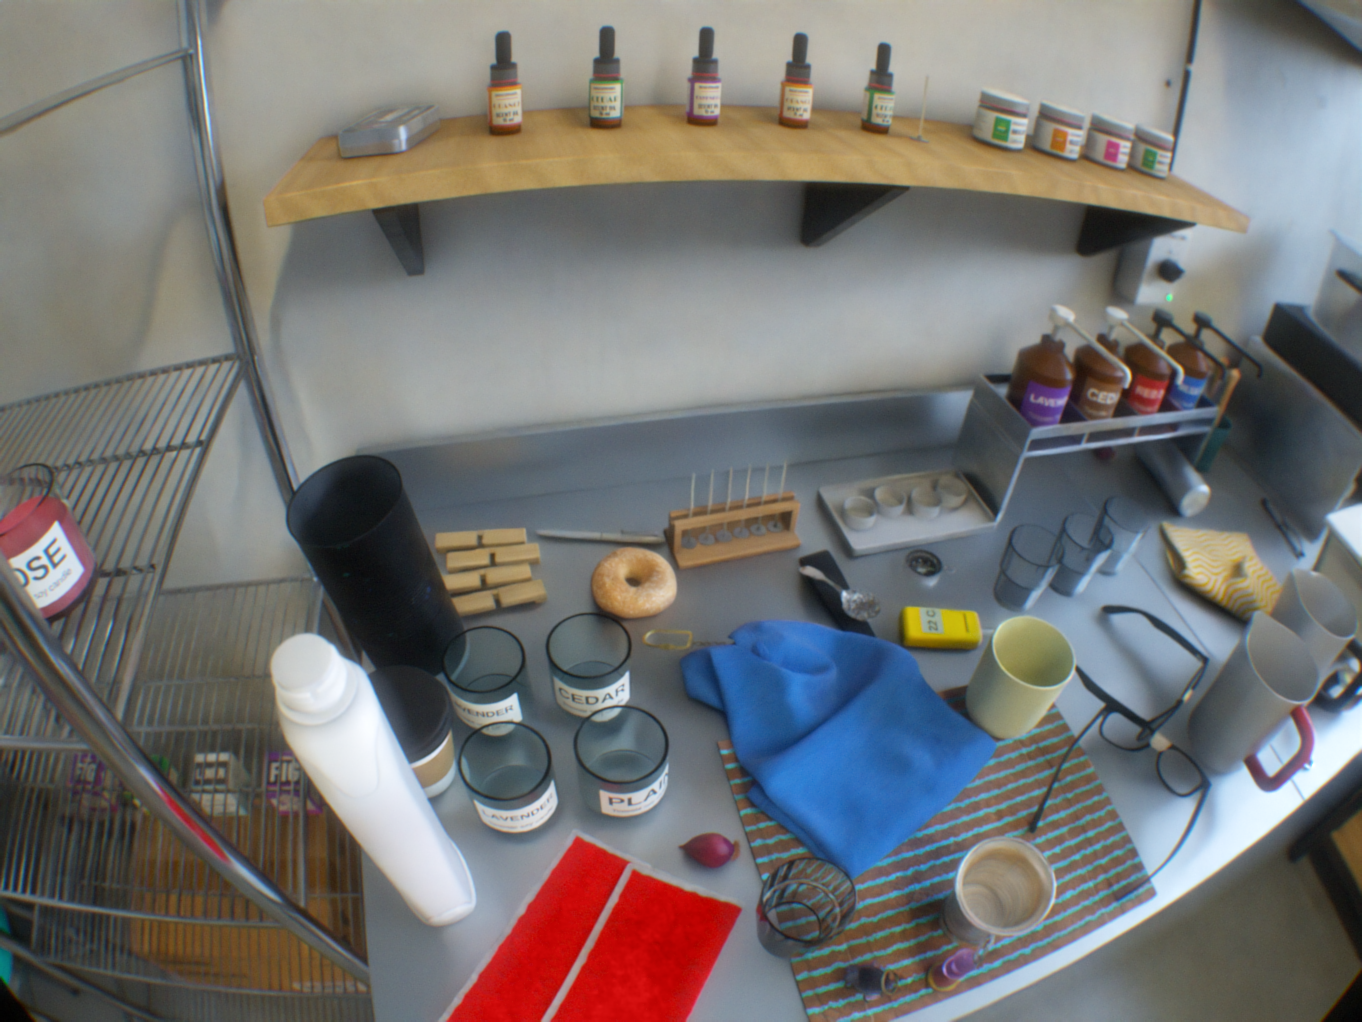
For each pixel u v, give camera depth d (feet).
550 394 2.635
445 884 1.405
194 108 1.367
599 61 1.617
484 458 2.666
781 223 2.417
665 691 2.164
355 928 2.758
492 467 2.700
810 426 2.941
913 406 3.006
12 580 0.666
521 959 1.483
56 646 0.751
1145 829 1.723
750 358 2.742
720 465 2.957
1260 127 2.472
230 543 2.666
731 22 1.929
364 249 2.116
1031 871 1.461
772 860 1.728
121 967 3.140
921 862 1.708
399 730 1.631
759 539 2.656
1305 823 4.190
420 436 2.605
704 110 1.752
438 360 2.436
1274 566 2.617
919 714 2.053
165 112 1.612
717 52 1.986
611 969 1.475
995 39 2.087
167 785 0.992
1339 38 2.135
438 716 1.677
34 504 1.079
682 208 2.305
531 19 1.797
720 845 1.694
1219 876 4.015
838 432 2.996
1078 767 1.910
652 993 1.430
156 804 0.963
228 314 1.752
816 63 2.065
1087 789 1.845
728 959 1.520
